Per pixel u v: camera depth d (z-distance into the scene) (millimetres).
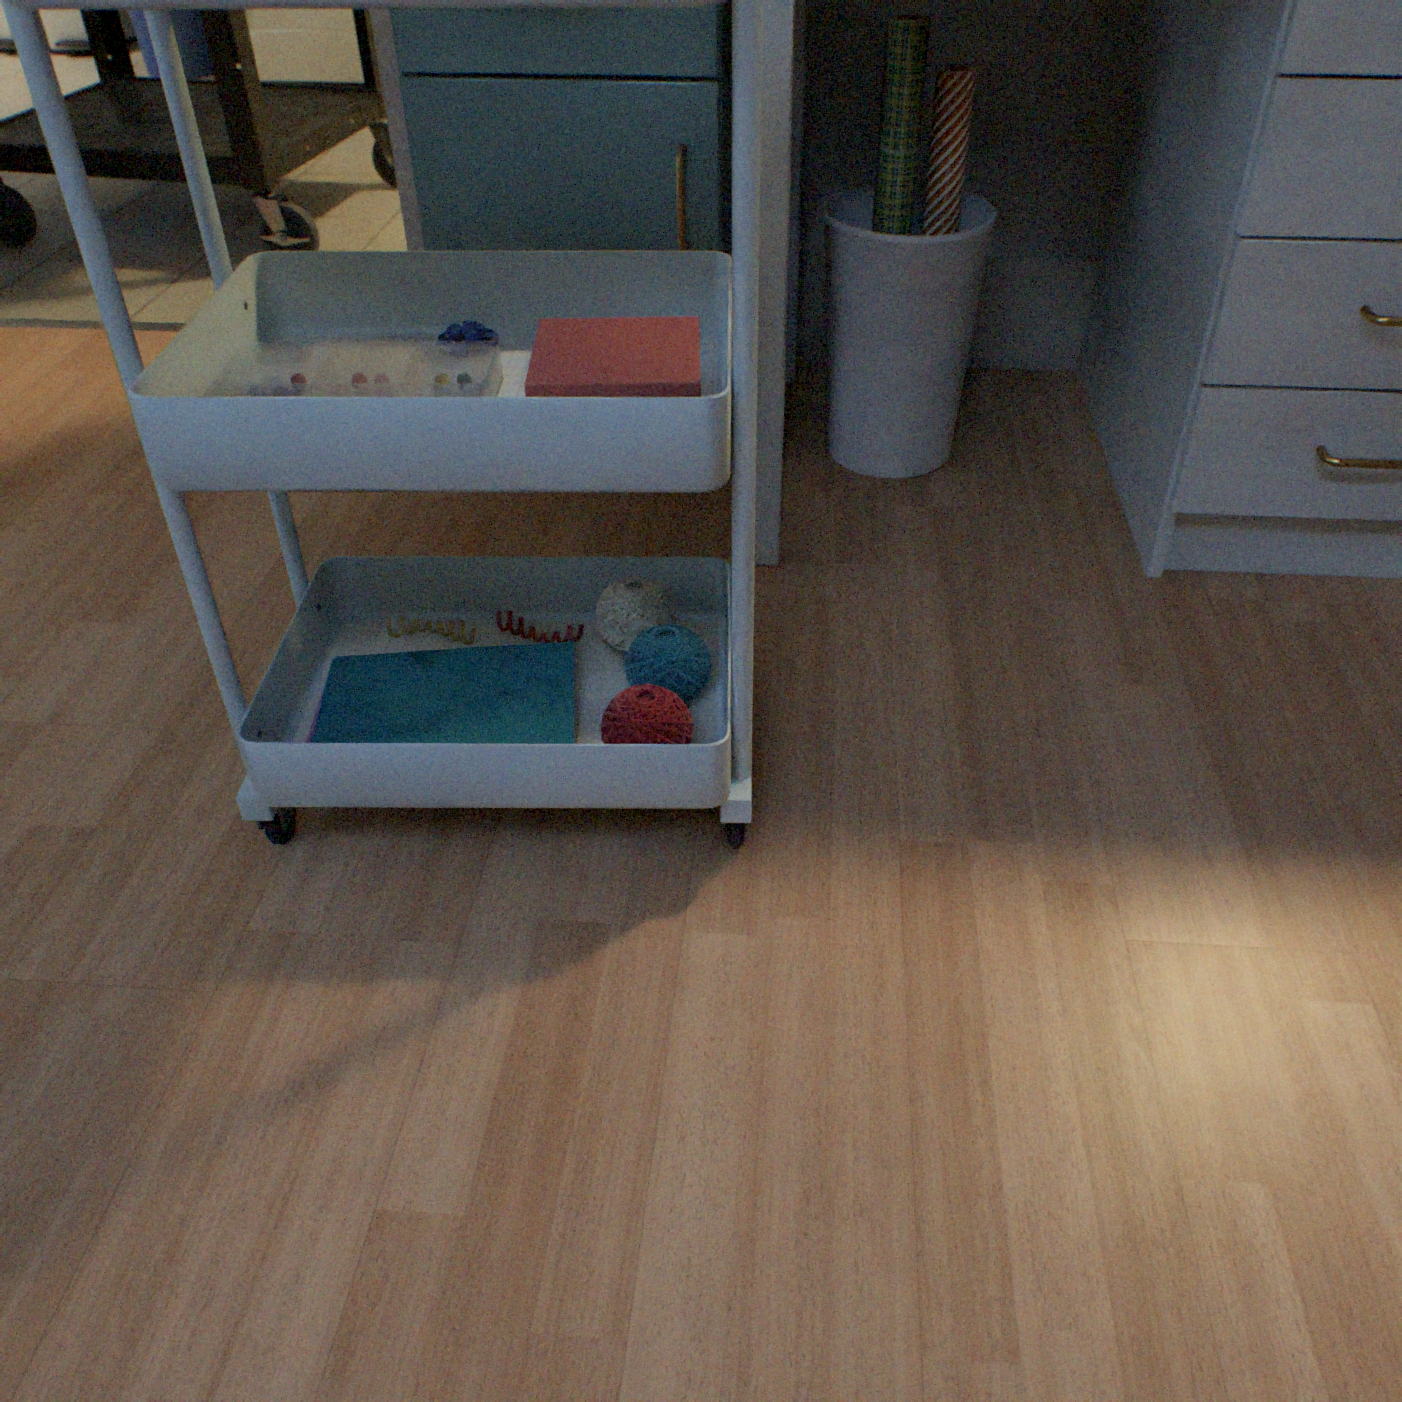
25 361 2088
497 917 1121
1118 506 1694
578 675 1247
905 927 1110
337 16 3508
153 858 1180
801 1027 1026
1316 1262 869
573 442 880
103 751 1302
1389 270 1287
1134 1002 1044
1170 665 1412
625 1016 1035
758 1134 949
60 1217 898
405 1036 1020
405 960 1082
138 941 1100
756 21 755
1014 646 1442
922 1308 845
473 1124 956
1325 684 1384
